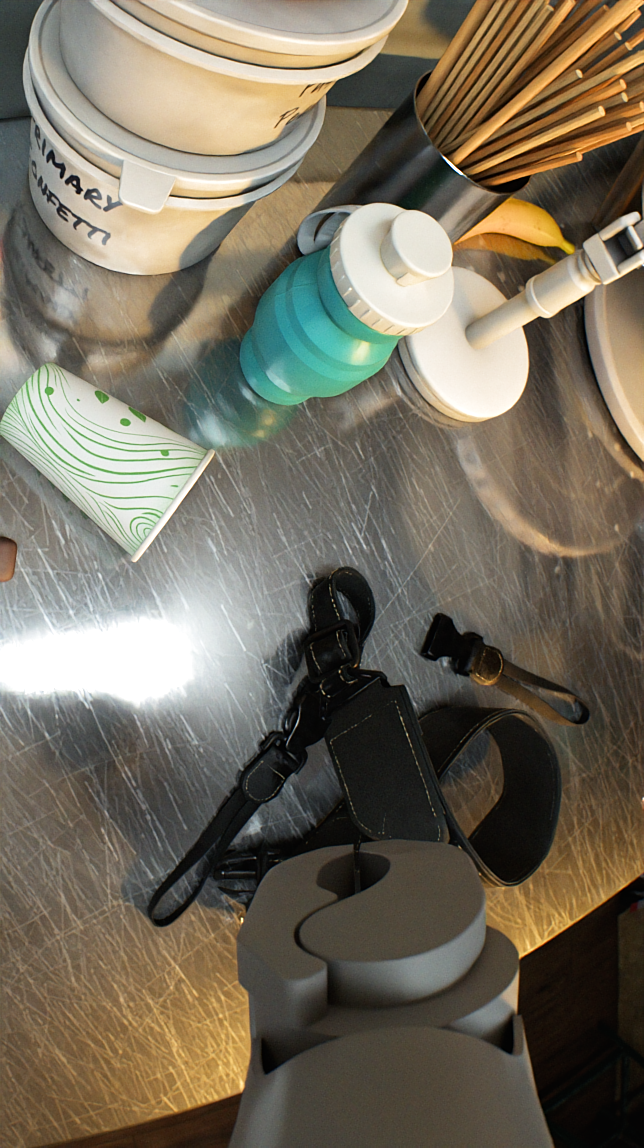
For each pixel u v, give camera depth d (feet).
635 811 1.502
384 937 0.413
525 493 1.680
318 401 1.643
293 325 1.316
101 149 1.187
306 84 0.962
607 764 1.526
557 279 1.309
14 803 1.323
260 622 1.493
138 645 1.443
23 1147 1.085
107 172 1.263
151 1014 1.227
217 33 0.872
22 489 1.489
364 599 1.474
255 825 1.376
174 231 1.419
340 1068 0.296
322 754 1.437
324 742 1.444
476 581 1.595
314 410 1.635
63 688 1.399
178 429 1.572
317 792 1.413
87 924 1.272
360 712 1.254
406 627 1.539
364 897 0.497
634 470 1.770
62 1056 1.173
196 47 0.927
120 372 1.585
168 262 1.585
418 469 1.643
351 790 1.227
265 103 1.045
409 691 1.501
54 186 1.451
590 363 1.832
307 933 0.450
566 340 1.834
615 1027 3.999
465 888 0.460
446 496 1.638
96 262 1.626
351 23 0.903
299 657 1.485
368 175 1.376
